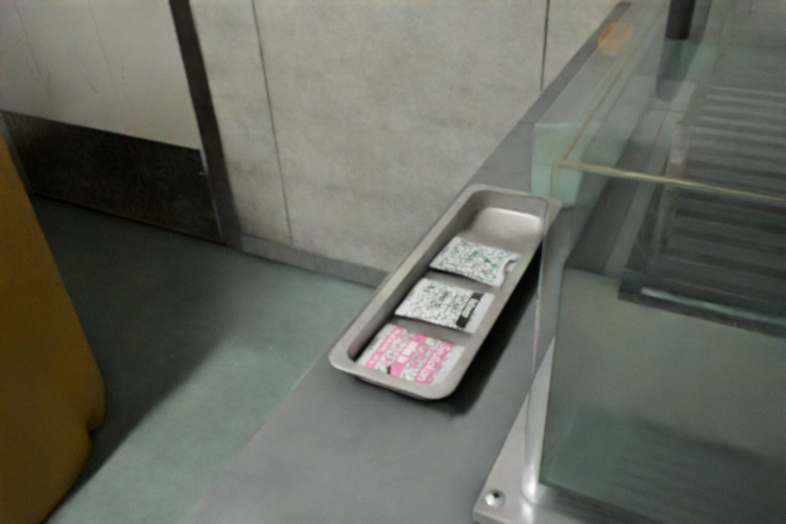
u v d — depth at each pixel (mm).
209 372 1806
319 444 465
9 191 1333
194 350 1882
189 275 2181
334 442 465
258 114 1920
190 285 2136
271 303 2038
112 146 2295
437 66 1583
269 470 449
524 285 598
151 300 2082
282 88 1830
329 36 1674
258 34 1776
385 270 2021
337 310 1993
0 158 1319
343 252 2062
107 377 1812
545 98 945
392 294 569
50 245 2376
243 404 1705
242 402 1710
